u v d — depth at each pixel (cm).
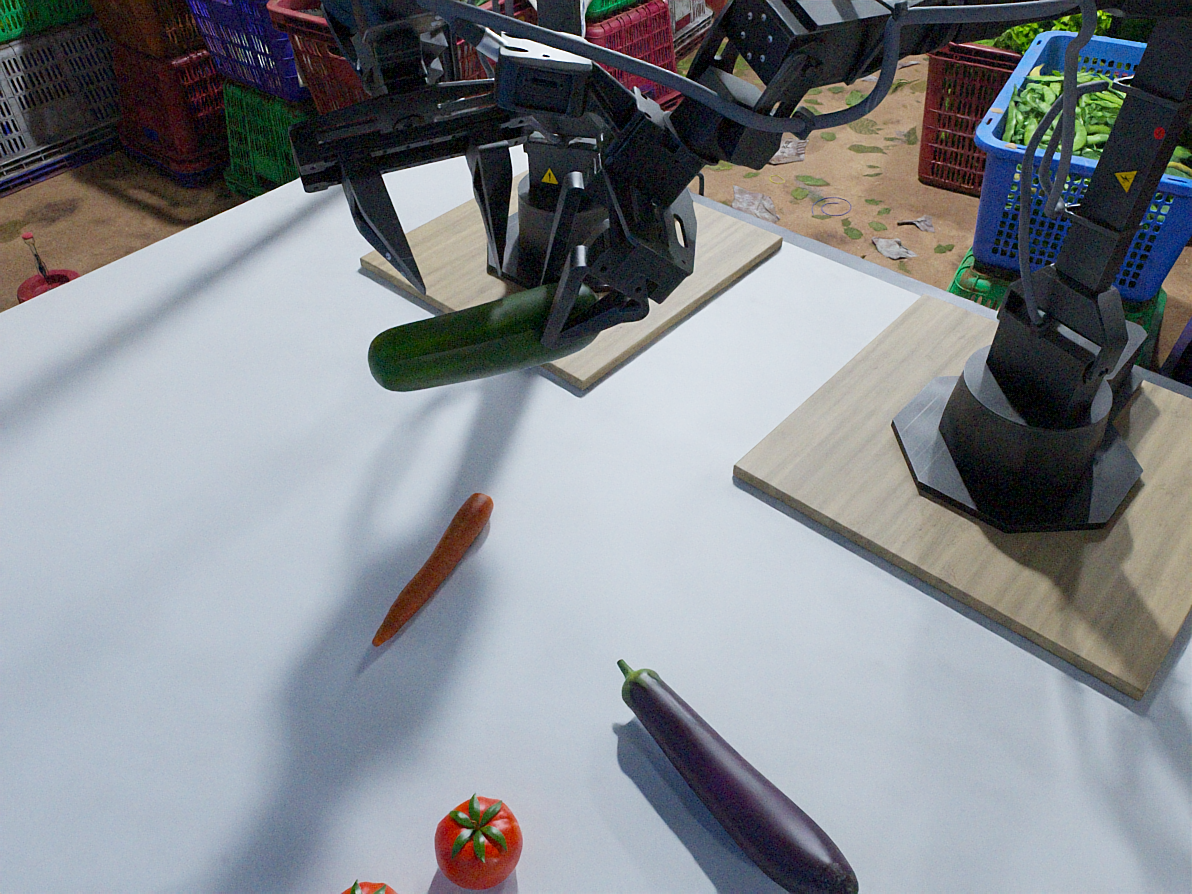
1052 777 68.2
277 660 77.2
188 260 121.6
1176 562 80.3
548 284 60.6
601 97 50.3
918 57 350.0
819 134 307.2
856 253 255.8
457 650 77.5
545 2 97.3
